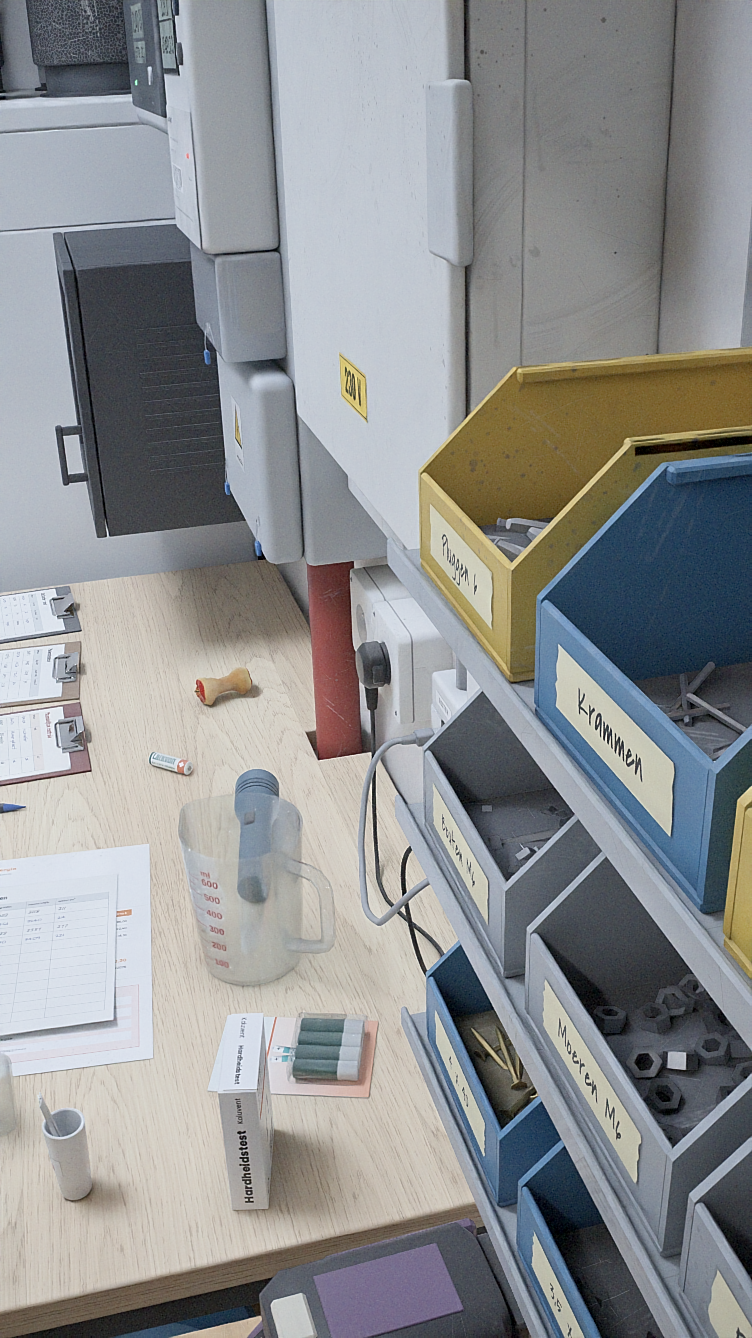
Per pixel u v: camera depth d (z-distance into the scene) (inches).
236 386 45.97
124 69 67.70
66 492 72.98
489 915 18.52
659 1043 16.41
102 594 71.23
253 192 40.53
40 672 62.31
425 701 43.64
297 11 32.46
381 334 28.95
